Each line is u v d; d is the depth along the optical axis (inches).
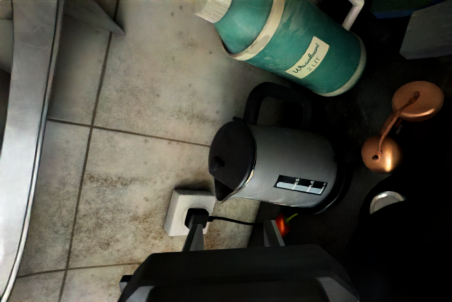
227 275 5.05
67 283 18.38
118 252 19.82
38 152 9.30
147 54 17.04
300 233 22.47
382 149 13.01
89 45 15.19
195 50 18.65
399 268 6.87
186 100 19.33
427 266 6.44
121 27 15.80
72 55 14.88
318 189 18.62
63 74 14.91
